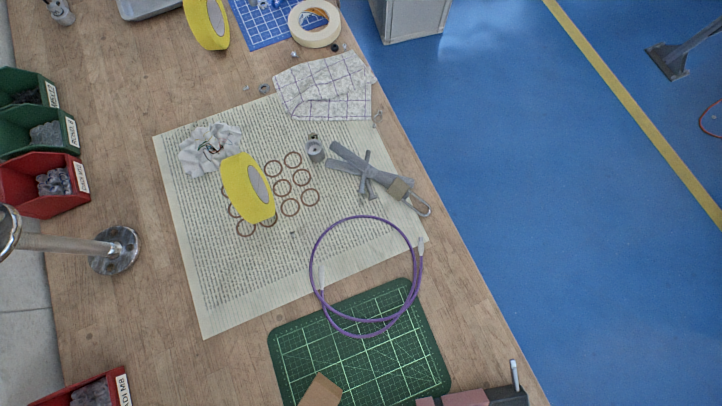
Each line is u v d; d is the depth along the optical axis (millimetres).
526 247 1498
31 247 441
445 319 569
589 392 1324
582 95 1738
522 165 1618
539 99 1731
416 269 589
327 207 628
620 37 1852
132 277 589
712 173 1608
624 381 1336
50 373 544
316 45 728
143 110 691
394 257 601
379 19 1802
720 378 1340
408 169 652
